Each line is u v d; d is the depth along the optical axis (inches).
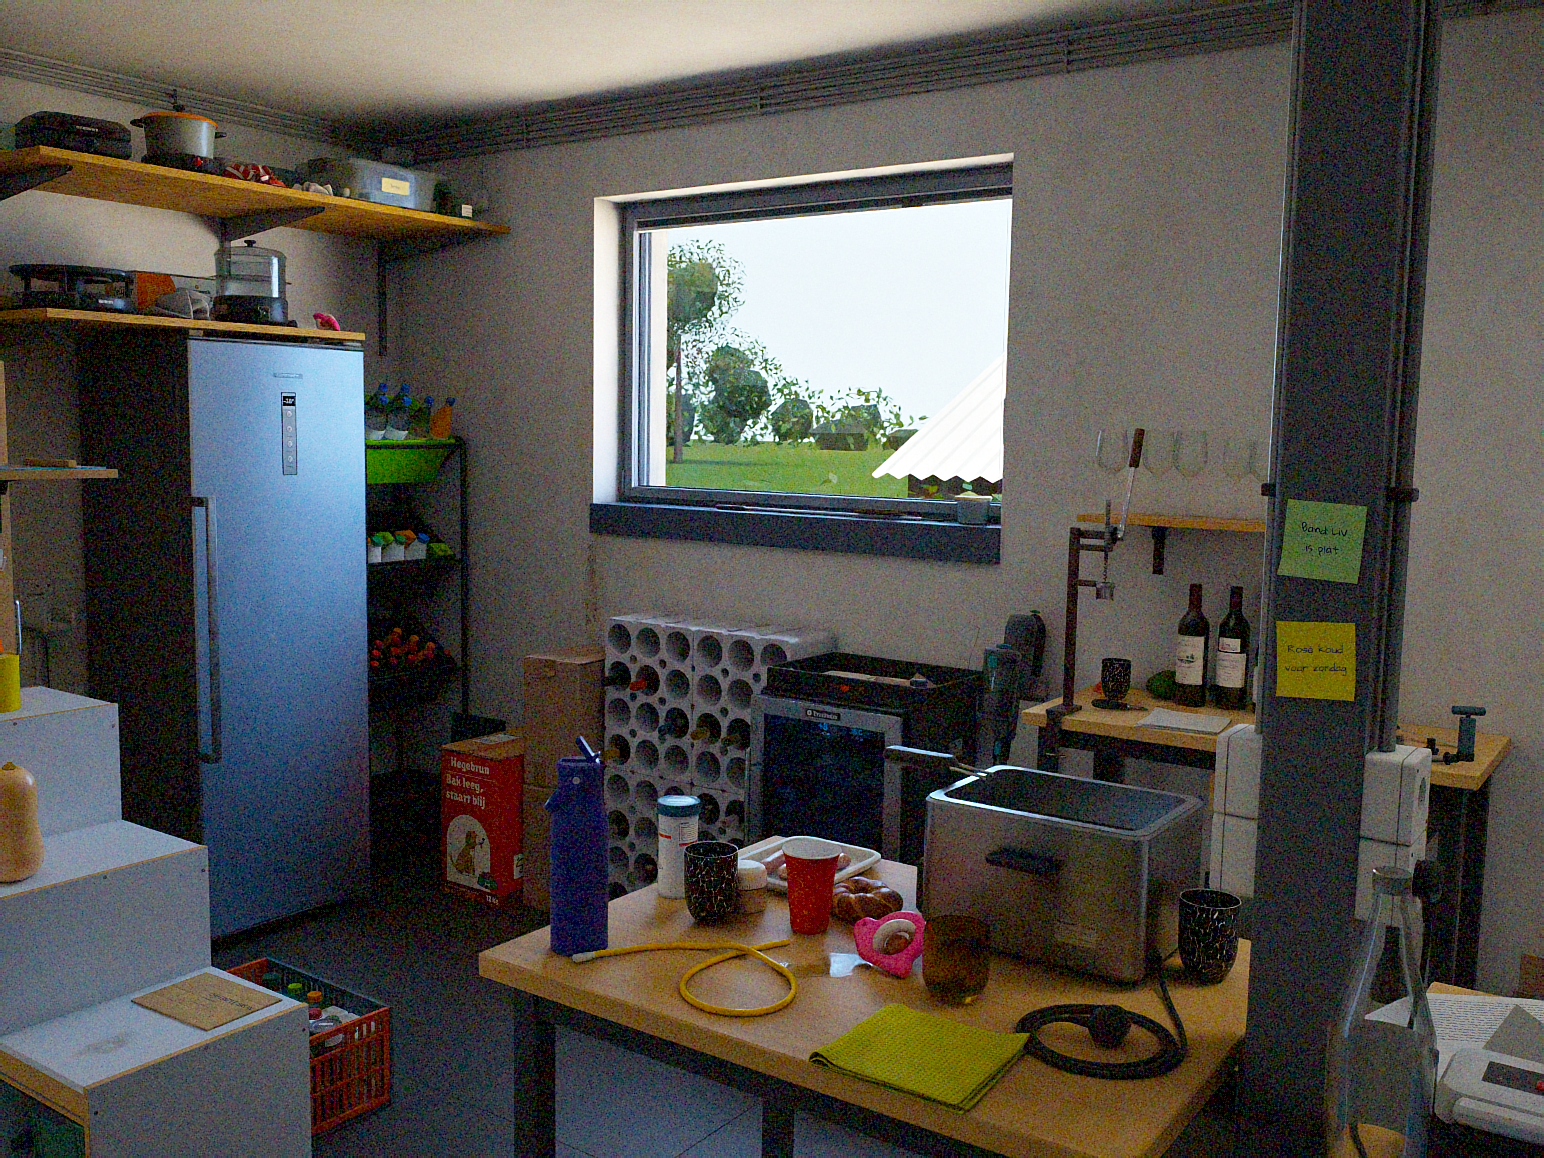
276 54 156.12
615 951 68.41
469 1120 122.91
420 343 201.38
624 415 187.80
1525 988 122.06
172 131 150.85
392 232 189.42
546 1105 69.50
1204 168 134.92
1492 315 121.55
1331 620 54.46
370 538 190.85
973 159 150.08
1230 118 133.13
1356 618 53.92
